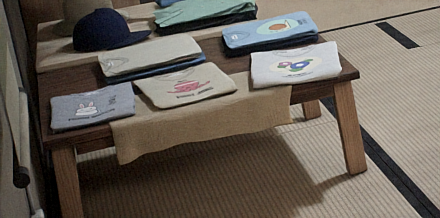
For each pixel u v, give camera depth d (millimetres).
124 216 2970
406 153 3097
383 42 4121
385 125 3320
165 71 3097
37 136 3176
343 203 2847
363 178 2977
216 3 3656
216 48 3263
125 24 3504
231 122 2808
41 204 2798
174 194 3058
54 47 3571
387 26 4309
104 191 3152
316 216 2797
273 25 3290
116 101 2883
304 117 3483
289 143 3293
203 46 3303
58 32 3718
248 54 3159
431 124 3277
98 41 3446
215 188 3056
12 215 1923
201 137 2798
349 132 2964
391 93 3580
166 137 2770
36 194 2682
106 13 3472
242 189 3023
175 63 3121
